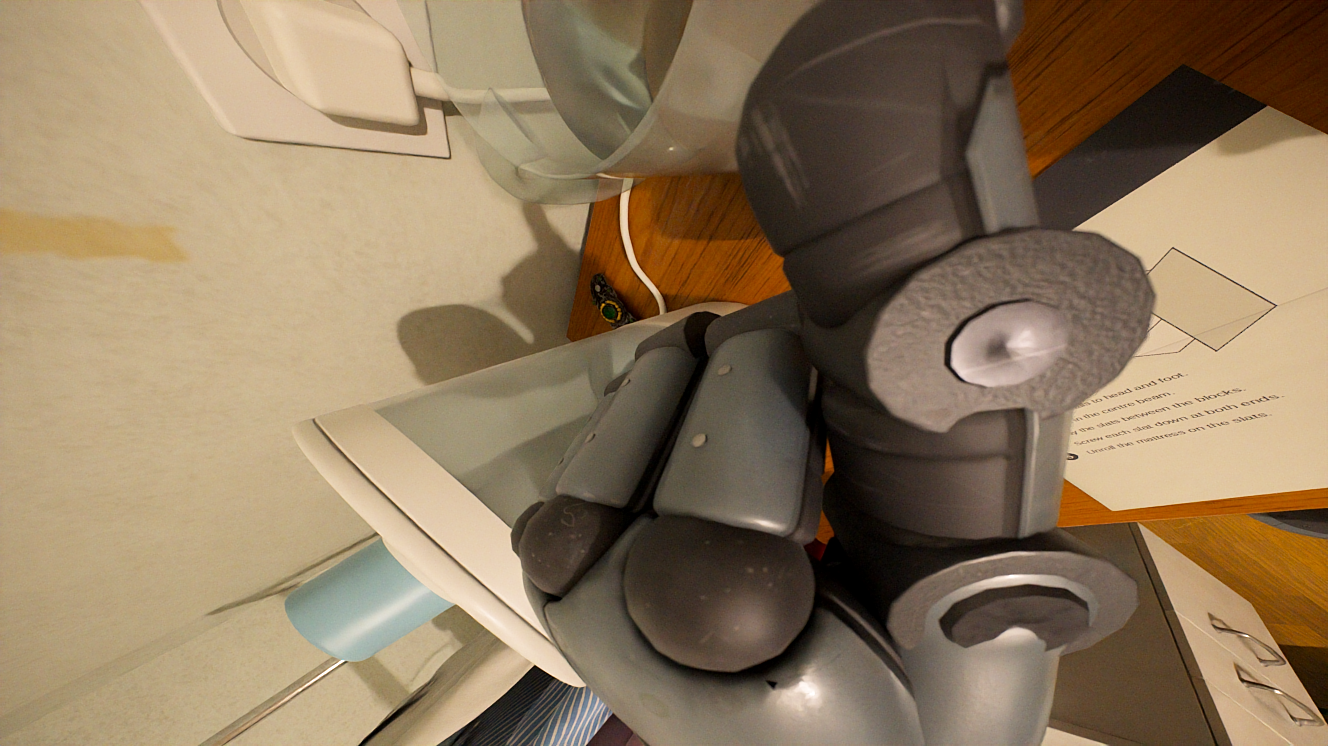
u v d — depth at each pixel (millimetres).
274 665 563
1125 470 178
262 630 580
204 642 549
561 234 296
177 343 189
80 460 210
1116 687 708
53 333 156
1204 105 106
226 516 341
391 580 118
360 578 117
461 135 188
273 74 128
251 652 561
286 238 179
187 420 231
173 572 366
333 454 91
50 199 126
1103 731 666
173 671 522
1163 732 620
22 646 319
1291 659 998
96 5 102
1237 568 934
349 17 118
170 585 383
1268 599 938
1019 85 124
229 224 161
